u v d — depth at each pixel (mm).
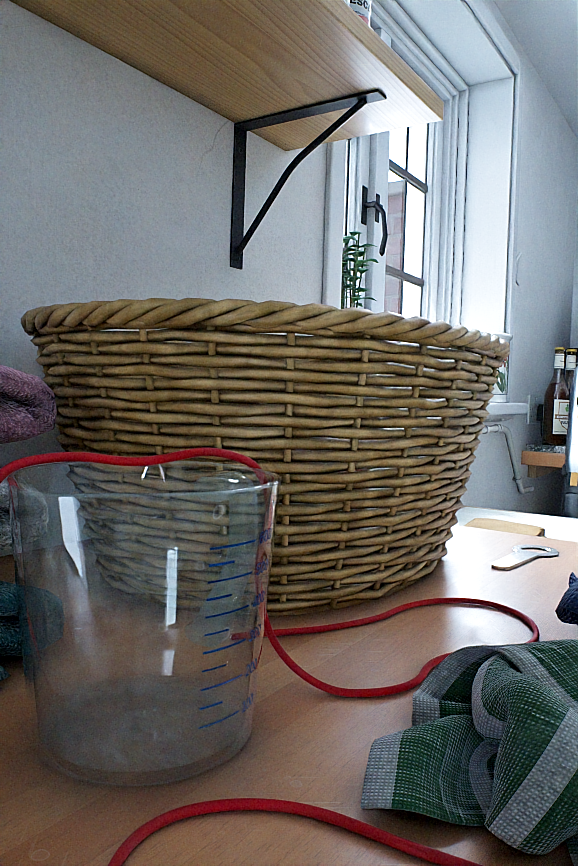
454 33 1522
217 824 230
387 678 356
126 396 408
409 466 465
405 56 1548
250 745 283
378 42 632
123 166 668
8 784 247
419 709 286
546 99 2010
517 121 1730
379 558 471
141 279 698
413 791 232
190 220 754
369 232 1455
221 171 792
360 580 467
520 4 1577
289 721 305
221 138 789
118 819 230
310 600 451
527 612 473
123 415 417
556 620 457
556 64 1859
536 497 2161
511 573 579
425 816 238
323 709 318
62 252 615
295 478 418
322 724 304
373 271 1454
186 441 405
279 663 371
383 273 1529
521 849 210
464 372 492
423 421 460
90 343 420
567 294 2378
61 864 206
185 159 741
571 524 1250
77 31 599
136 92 676
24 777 253
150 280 709
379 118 775
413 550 512
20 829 222
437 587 530
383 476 452
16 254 576
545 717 226
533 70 1877
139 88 679
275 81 690
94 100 633
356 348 405
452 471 529
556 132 2132
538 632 422
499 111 1744
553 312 2214
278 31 591
